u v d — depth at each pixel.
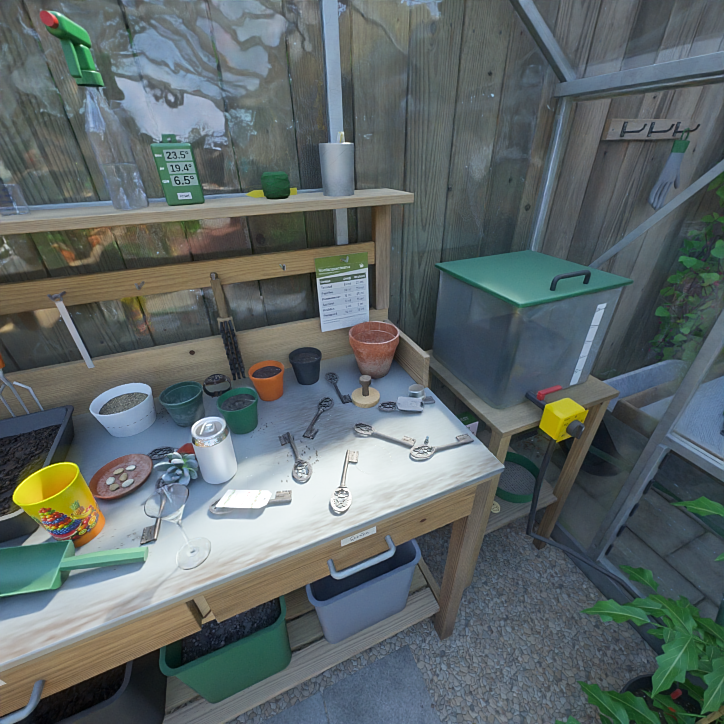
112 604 0.501
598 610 0.744
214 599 0.569
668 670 0.630
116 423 0.767
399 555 1.078
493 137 1.026
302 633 1.037
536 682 1.058
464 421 1.237
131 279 0.770
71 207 0.704
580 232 1.350
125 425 0.779
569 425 0.816
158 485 0.672
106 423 0.766
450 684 1.058
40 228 0.575
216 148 0.786
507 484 1.301
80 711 0.745
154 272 0.781
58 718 0.737
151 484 0.682
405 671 1.085
